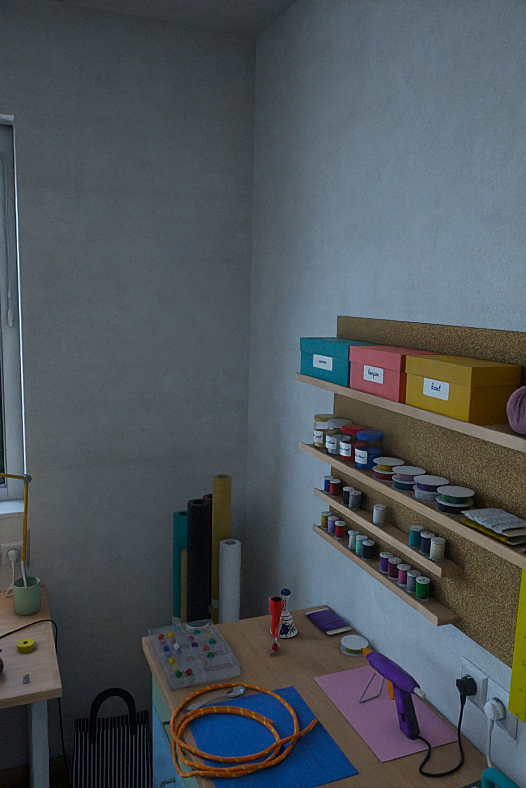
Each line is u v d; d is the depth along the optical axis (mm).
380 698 1471
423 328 1422
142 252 2245
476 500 1283
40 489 2236
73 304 2185
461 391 1138
